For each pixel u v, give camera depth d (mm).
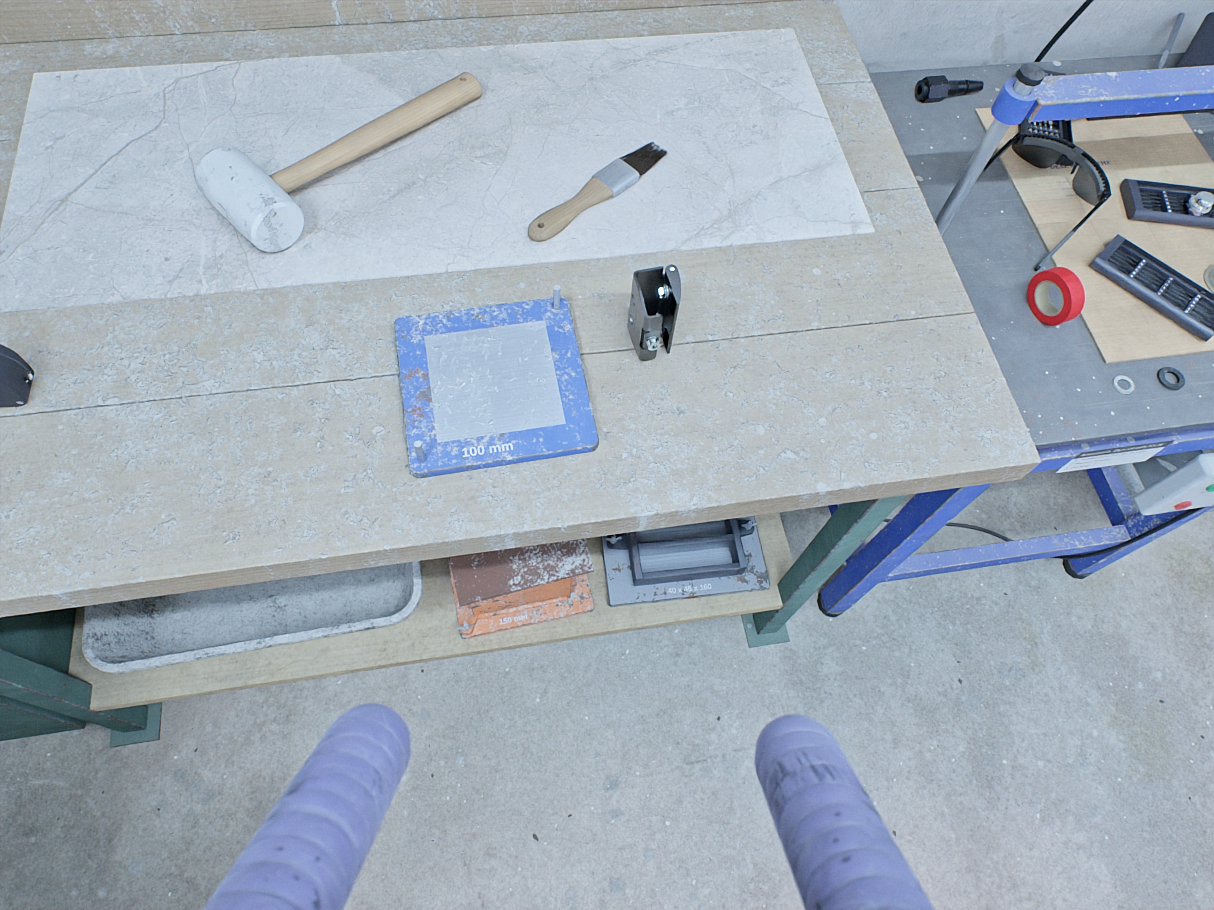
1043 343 955
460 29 996
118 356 762
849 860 116
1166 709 1522
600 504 722
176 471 713
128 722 1341
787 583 1326
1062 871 1387
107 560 674
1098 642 1574
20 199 836
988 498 1702
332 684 1457
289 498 707
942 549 1643
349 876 120
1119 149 1107
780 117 955
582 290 827
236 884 107
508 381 759
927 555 1419
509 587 1172
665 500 727
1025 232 1033
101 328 774
